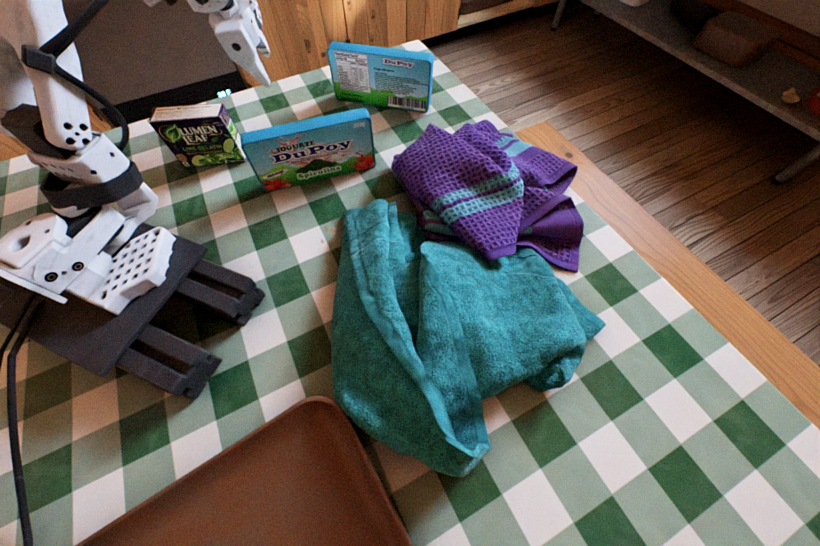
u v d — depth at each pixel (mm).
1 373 315
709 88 1714
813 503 255
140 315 292
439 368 272
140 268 296
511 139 426
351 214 389
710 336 321
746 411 288
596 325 314
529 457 274
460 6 1851
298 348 322
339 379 284
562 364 287
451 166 368
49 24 208
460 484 265
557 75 1793
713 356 312
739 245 1237
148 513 248
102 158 259
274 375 310
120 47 1246
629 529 249
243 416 293
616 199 781
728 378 302
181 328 334
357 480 262
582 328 314
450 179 365
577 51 1906
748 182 1391
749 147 1494
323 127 369
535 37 1989
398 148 460
